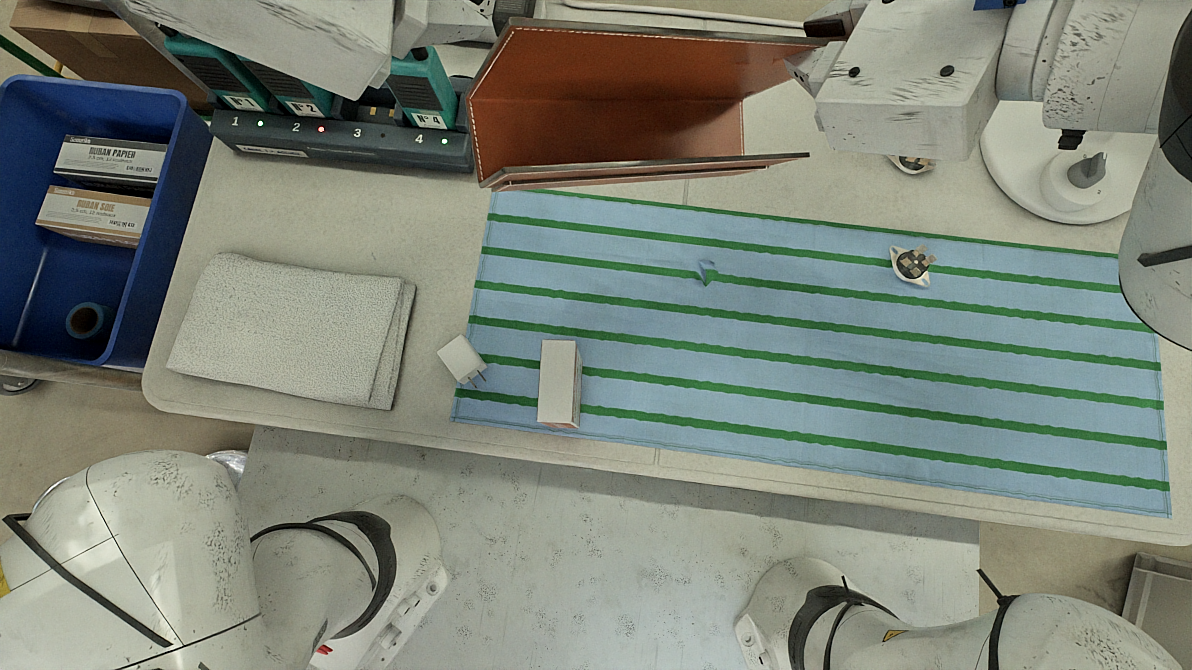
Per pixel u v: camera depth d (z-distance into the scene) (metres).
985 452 0.566
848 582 0.616
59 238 0.794
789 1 1.540
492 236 0.619
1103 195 0.583
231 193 0.634
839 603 0.514
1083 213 0.601
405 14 0.222
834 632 0.471
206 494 0.341
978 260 0.607
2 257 0.738
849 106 0.292
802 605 0.544
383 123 0.624
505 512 0.668
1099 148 0.592
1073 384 0.579
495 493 0.672
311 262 0.617
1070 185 0.585
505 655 0.636
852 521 0.661
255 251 0.620
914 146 0.294
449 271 0.613
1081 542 1.247
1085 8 0.222
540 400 0.473
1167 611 1.133
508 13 0.602
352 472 0.679
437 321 0.601
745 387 0.582
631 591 0.648
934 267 0.606
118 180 0.752
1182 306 0.199
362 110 0.628
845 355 0.587
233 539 0.347
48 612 0.279
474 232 0.622
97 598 0.288
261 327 0.581
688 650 0.635
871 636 0.431
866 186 0.627
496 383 0.586
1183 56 0.145
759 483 0.565
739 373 0.585
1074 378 0.580
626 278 0.608
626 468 0.570
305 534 0.463
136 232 0.730
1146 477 0.559
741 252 0.612
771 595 0.612
